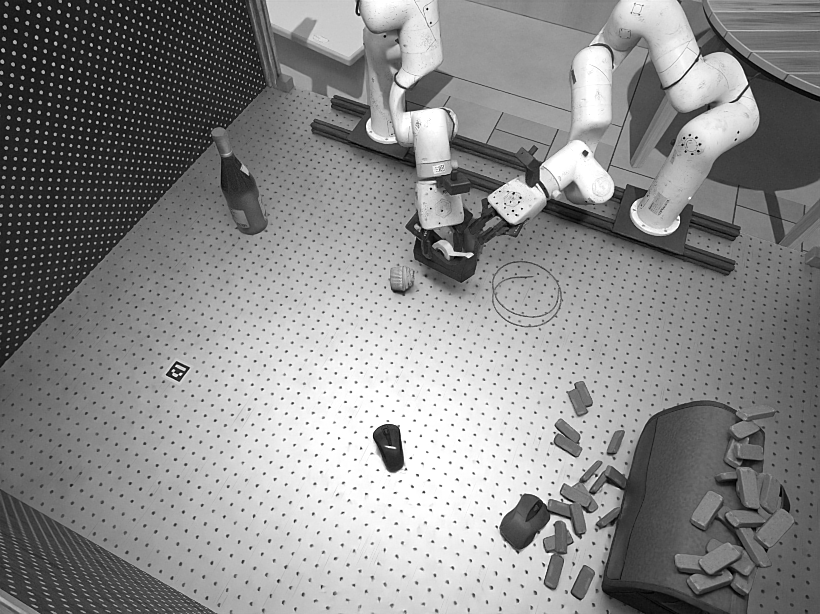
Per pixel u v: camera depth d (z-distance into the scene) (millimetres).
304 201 1368
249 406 1076
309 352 1143
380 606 898
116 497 979
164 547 937
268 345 1150
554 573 921
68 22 967
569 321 1200
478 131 2578
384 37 1190
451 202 1096
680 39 1027
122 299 1201
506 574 928
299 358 1135
